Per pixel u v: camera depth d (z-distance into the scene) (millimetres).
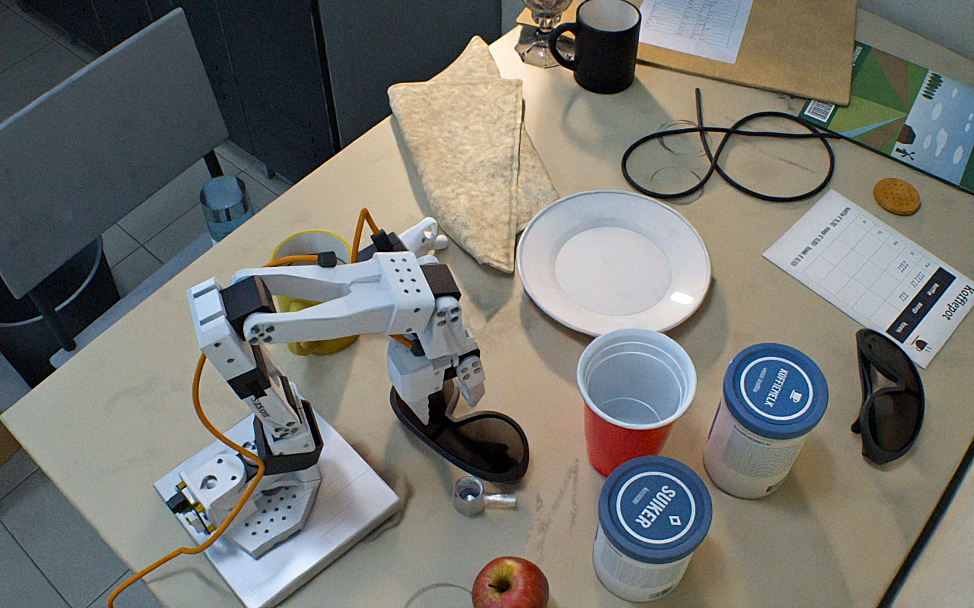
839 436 846
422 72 1869
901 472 820
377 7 1657
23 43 2534
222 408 883
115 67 1151
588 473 833
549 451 848
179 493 726
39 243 1165
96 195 1207
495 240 982
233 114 1999
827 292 949
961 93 1144
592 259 979
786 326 926
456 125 1103
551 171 1067
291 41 1639
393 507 802
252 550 758
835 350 906
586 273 967
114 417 879
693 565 775
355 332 646
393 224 1023
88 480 837
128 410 884
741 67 1175
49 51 2501
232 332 602
